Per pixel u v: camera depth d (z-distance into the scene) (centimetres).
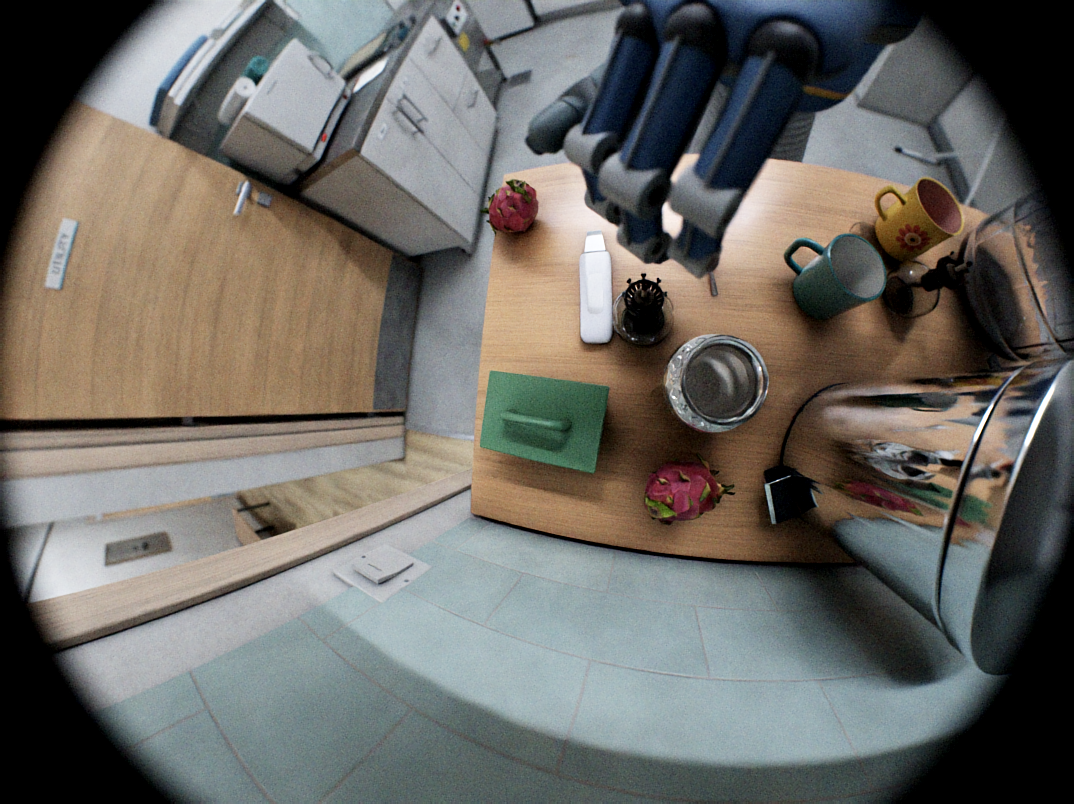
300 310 97.1
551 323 40.8
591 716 12.6
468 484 60.1
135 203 30.8
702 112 8.1
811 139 85.4
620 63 8.5
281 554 23.5
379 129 72.0
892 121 60.3
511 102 148.9
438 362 158.8
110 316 32.6
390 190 91.5
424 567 29.0
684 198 10.0
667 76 7.3
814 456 22.3
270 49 49.0
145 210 34.4
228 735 5.2
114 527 120.0
